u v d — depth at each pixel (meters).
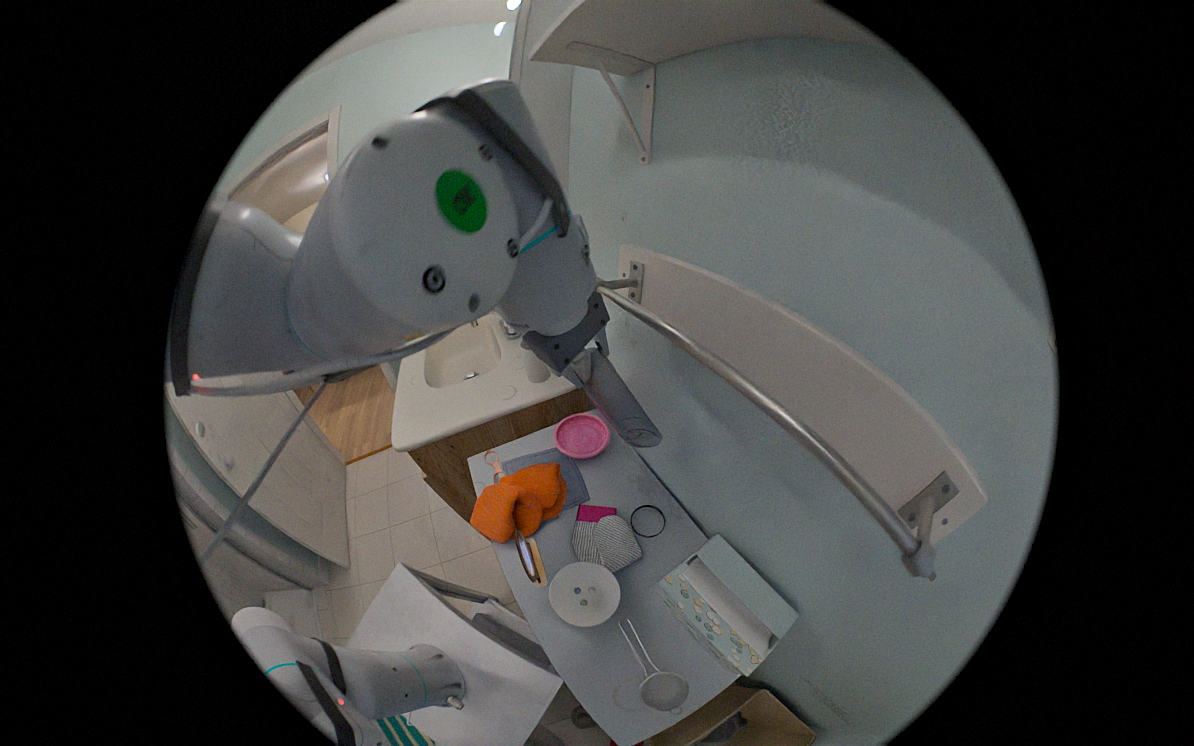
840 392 0.156
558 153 0.369
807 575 0.230
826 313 0.163
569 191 0.438
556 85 0.249
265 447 0.400
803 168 0.117
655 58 0.121
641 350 0.432
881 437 0.127
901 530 0.073
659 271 0.297
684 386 0.367
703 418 0.353
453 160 0.058
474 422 0.525
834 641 0.166
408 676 0.130
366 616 0.245
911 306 0.092
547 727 0.377
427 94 0.356
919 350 0.095
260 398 0.417
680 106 0.164
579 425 0.598
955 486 0.057
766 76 0.073
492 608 0.702
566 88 0.261
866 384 0.133
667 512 0.453
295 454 0.635
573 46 0.096
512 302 0.178
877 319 0.123
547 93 0.257
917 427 0.096
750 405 0.273
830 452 0.124
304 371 0.062
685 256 0.278
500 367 0.672
